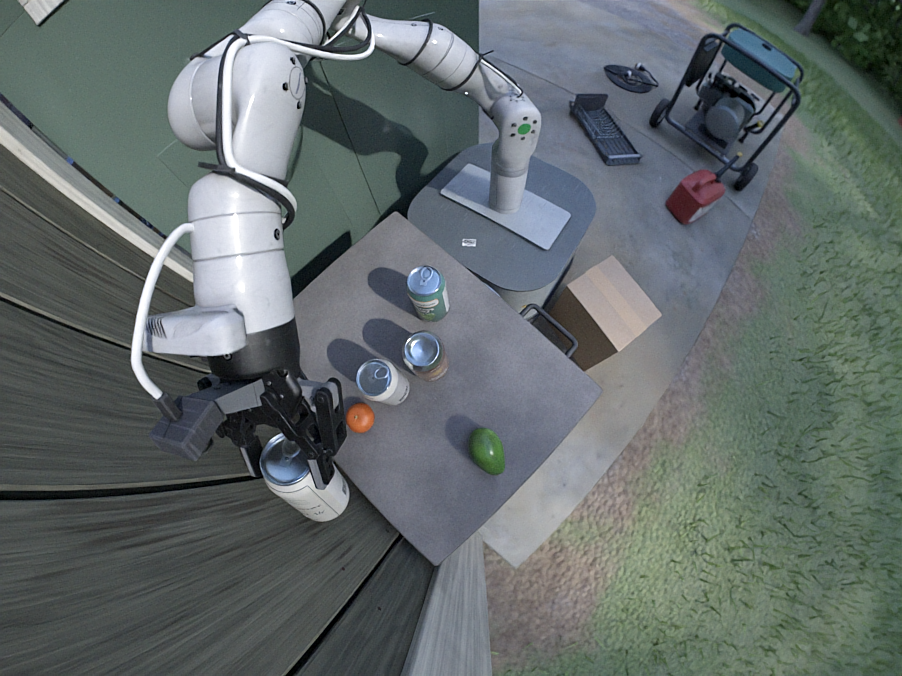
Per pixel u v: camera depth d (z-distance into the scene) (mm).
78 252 245
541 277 774
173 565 148
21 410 95
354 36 324
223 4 279
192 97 129
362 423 513
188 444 128
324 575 291
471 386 564
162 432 128
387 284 632
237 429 220
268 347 192
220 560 193
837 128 1837
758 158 1490
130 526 138
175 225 551
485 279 780
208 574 170
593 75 1714
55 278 186
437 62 392
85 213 291
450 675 240
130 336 284
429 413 551
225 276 166
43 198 194
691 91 1716
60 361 156
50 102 175
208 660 105
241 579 195
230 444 346
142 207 456
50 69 141
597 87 1659
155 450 219
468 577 544
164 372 314
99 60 200
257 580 209
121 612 83
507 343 587
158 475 202
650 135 1502
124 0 160
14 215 136
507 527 937
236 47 121
